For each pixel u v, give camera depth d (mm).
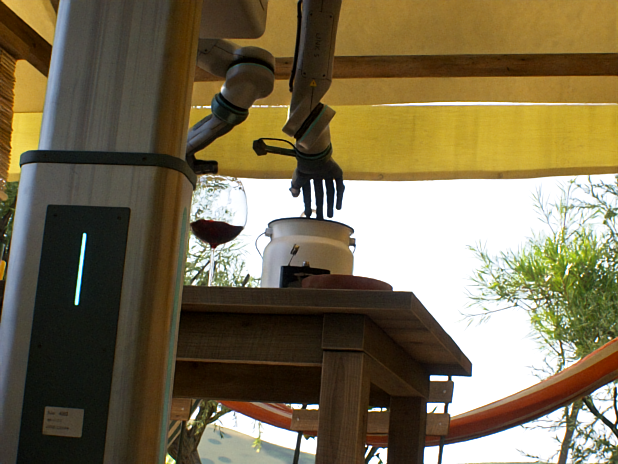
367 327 2092
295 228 2460
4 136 4648
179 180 1491
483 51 4893
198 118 5407
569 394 4386
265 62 2073
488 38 4833
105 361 1424
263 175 5283
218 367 2774
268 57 2081
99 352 1427
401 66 4818
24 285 1461
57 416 1414
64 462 1401
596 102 5000
